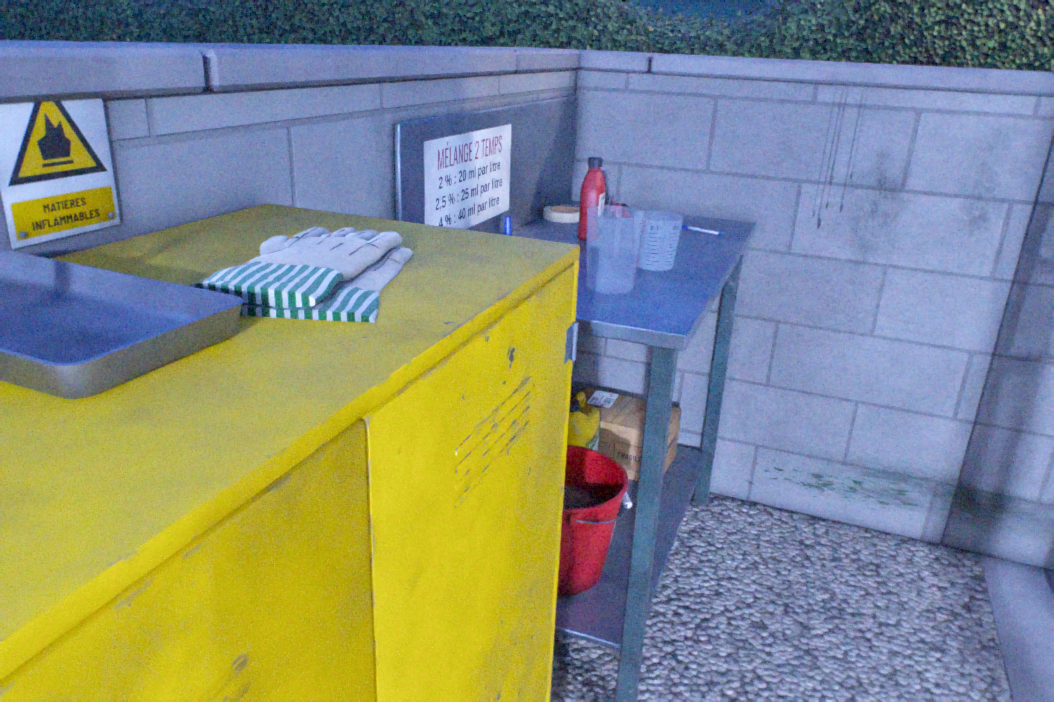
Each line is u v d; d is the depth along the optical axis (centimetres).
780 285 223.4
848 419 228.8
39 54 76.1
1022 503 218.6
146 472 43.1
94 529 38.1
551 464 99.2
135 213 91.0
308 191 120.2
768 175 215.0
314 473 49.6
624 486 173.2
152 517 39.2
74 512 39.4
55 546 36.8
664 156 223.6
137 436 46.8
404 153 141.4
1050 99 186.3
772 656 186.3
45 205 80.1
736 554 223.2
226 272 70.4
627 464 223.5
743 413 240.0
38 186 79.1
